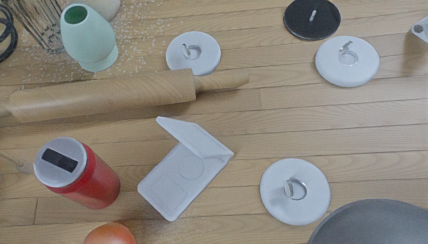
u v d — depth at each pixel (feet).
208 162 1.681
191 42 1.974
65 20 1.830
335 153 1.680
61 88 1.771
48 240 1.649
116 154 1.789
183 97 1.753
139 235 1.616
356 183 1.615
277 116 1.786
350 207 1.327
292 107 1.799
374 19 1.961
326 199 1.559
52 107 1.760
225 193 1.654
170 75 1.736
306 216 1.539
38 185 1.763
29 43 2.137
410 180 1.599
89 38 1.753
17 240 1.663
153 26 2.098
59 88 1.772
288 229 1.563
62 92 1.755
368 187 1.603
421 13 1.943
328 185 1.586
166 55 1.963
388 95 1.773
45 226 1.677
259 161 1.700
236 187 1.660
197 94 1.883
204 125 1.805
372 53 1.830
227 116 1.813
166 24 2.094
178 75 1.729
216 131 1.785
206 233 1.590
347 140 1.700
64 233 1.654
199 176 1.656
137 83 1.734
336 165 1.657
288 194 1.537
